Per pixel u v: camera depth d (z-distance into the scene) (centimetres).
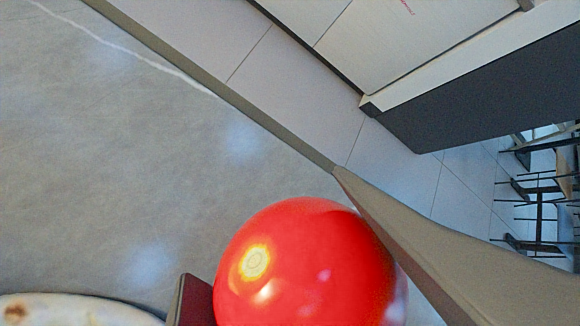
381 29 101.5
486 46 84.7
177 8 110.5
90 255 12.7
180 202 15.3
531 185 245.0
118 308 12.2
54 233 12.1
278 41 132.1
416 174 160.5
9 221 11.3
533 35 73.7
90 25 14.8
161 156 15.3
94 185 13.4
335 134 136.6
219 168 16.8
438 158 175.0
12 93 12.3
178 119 16.2
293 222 5.2
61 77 13.6
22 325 10.1
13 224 11.4
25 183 11.9
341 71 133.2
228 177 16.9
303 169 19.6
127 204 14.0
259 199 17.6
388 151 152.7
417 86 115.5
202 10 115.9
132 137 14.8
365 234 5.6
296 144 20.5
